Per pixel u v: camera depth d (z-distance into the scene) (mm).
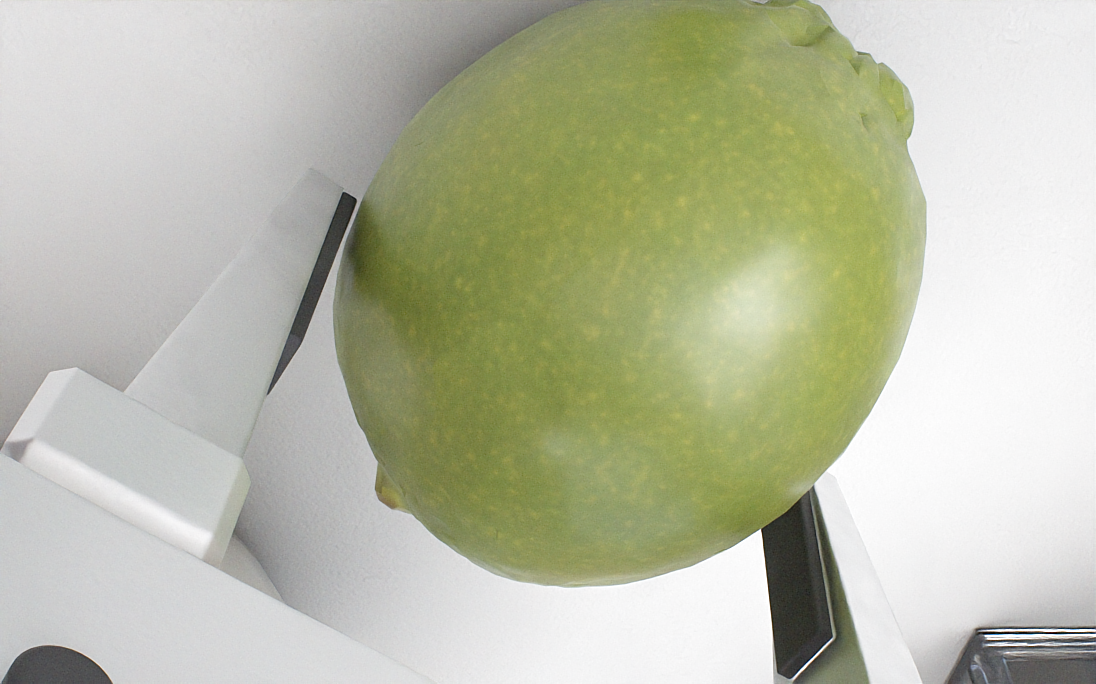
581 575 157
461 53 182
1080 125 198
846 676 145
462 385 145
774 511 155
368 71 182
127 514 97
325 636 90
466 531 154
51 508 85
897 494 242
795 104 142
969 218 207
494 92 149
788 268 138
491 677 262
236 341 124
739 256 137
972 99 194
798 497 157
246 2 174
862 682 141
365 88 184
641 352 137
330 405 217
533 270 140
